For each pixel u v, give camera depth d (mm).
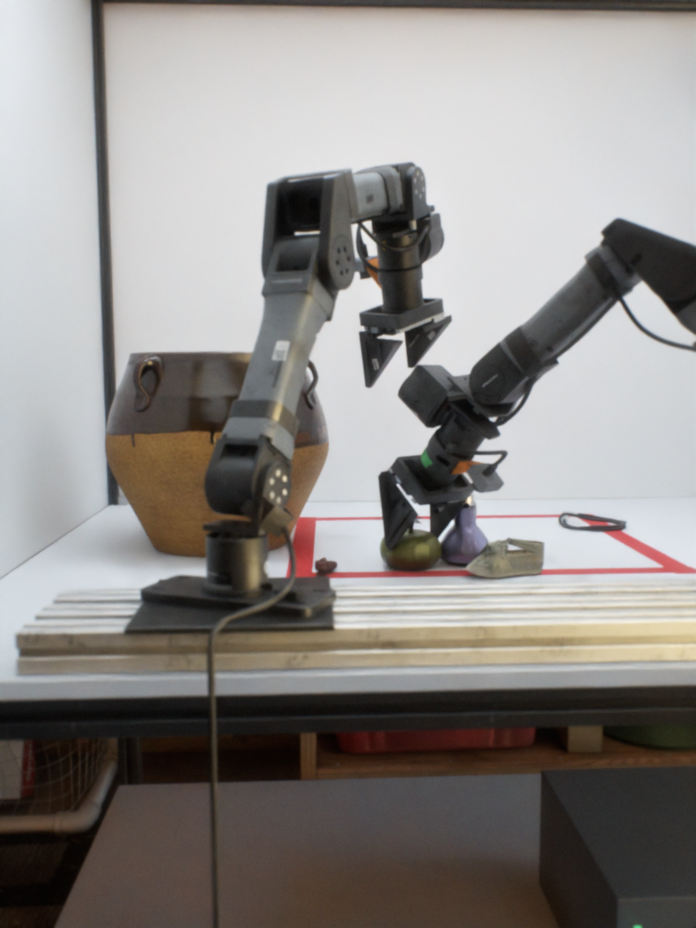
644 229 948
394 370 1823
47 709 798
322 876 1499
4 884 1877
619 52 1778
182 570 1214
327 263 927
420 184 1141
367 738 2160
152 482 1241
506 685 807
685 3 1759
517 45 1767
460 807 1733
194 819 1691
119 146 1749
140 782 1862
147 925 1368
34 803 2070
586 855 1217
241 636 802
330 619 806
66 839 2056
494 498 1862
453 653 814
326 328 1807
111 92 1738
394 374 1824
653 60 1783
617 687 823
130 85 1738
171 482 1229
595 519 1585
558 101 1782
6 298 1206
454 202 1793
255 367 907
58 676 794
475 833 1636
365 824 1670
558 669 809
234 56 1742
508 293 1818
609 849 1211
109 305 1761
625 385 1850
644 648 823
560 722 824
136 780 1835
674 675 814
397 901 1427
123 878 1496
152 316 1787
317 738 2263
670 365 1851
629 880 1138
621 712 826
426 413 1136
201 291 1787
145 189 1760
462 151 1783
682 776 1427
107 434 1306
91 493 1668
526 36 1766
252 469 847
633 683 813
